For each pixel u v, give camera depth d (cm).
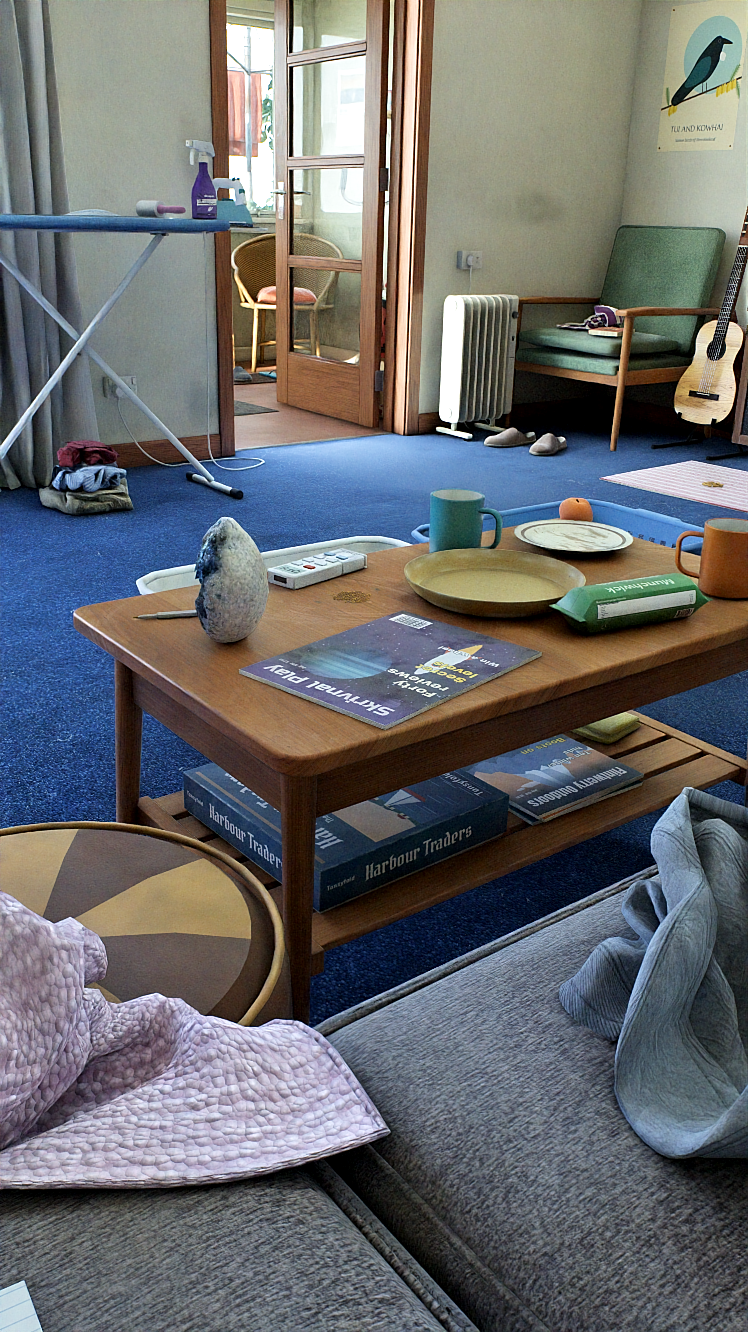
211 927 86.5
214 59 391.2
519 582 153.7
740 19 467.2
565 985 69.2
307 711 113.5
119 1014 71.3
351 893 128.5
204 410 433.6
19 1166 57.3
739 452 474.8
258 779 118.4
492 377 493.8
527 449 474.9
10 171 355.8
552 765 159.8
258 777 118.3
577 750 164.6
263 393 602.7
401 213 467.7
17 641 248.8
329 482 405.6
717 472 438.0
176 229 335.9
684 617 143.8
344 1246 53.7
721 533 148.4
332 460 442.3
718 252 484.3
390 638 132.4
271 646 130.2
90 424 392.6
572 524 180.9
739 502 391.3
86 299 391.9
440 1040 67.0
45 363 374.4
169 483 397.2
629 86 514.1
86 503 351.6
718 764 164.9
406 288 475.1
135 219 326.6
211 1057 63.8
